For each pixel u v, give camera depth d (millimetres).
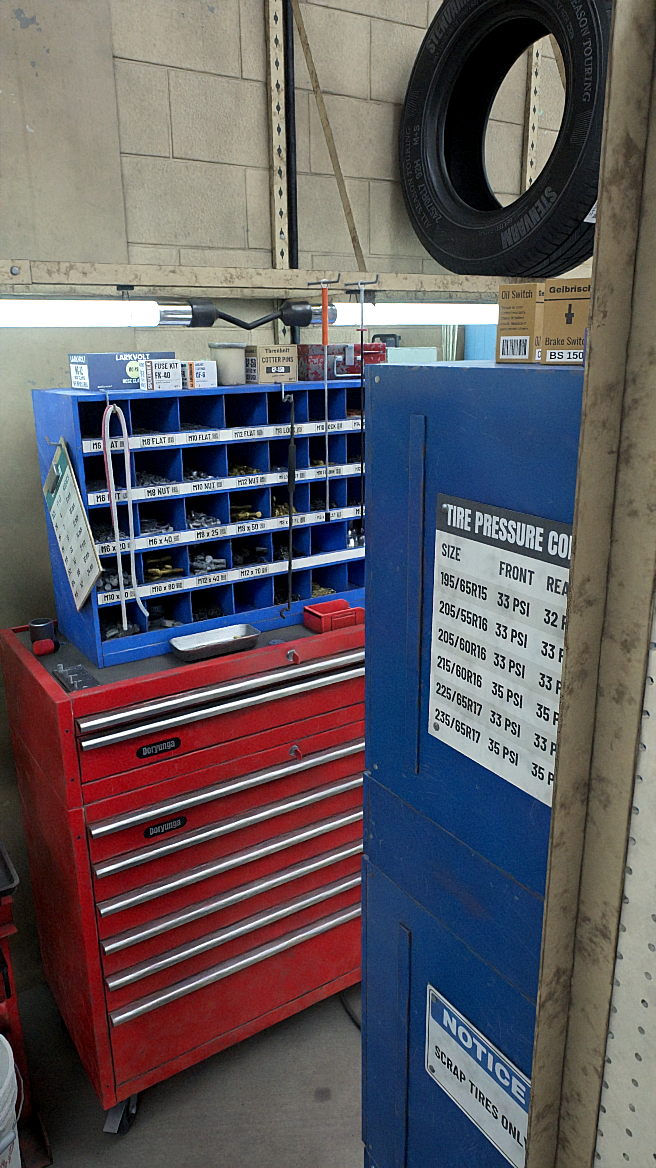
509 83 2575
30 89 1860
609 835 619
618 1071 658
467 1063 998
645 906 606
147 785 1739
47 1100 2053
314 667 1870
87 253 2009
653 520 541
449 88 2232
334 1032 2240
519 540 777
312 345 1952
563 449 718
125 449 1639
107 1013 1823
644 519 547
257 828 1923
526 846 846
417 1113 1125
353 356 2002
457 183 2511
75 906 1746
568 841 631
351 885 2101
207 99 2091
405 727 985
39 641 1833
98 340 2072
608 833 620
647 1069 632
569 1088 706
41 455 1856
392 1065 1160
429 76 2239
